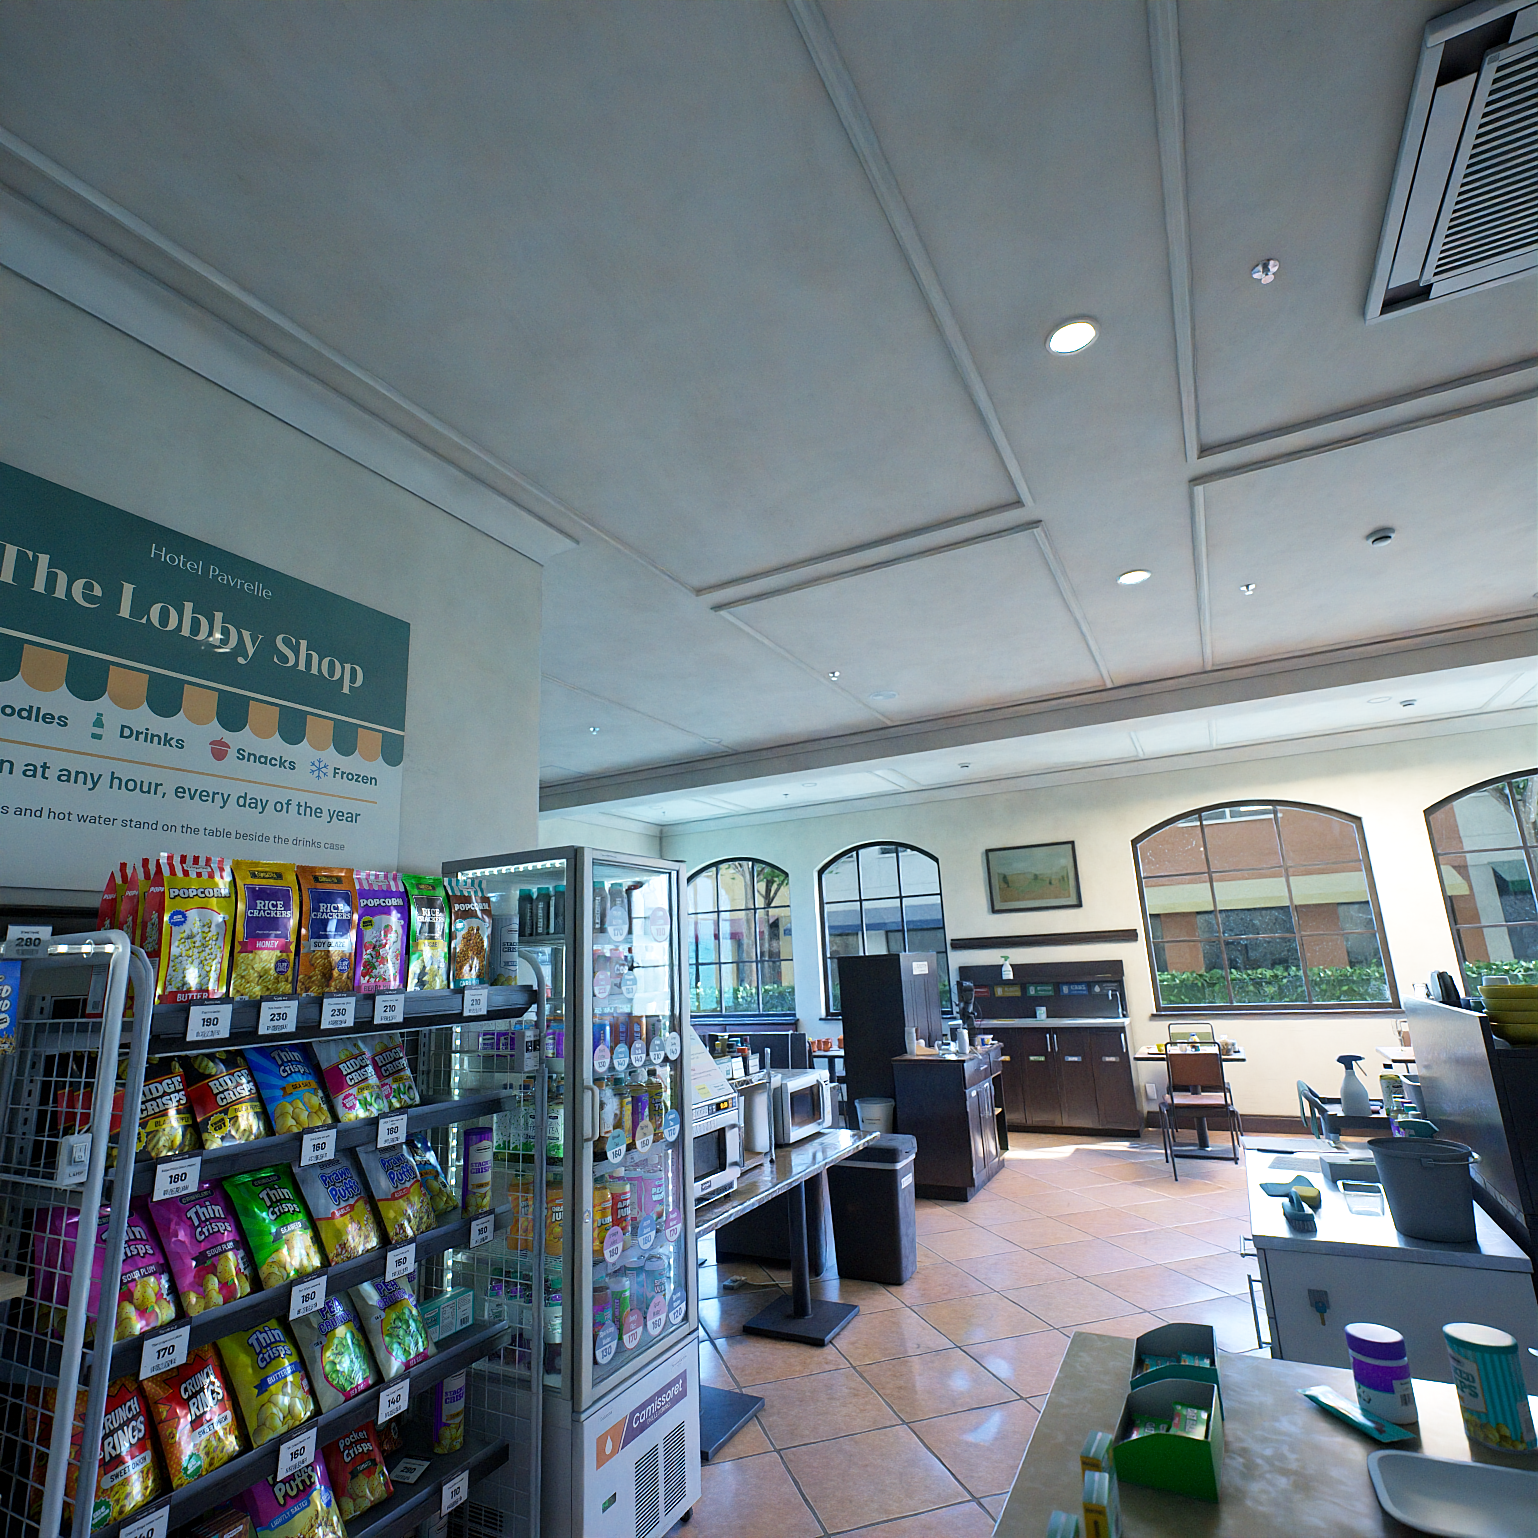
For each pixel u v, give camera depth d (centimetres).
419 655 279.8
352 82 167.4
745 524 341.0
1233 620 464.5
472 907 217.0
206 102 169.9
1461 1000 253.6
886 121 179.9
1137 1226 479.5
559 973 296.2
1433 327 248.0
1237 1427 109.4
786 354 247.2
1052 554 375.1
